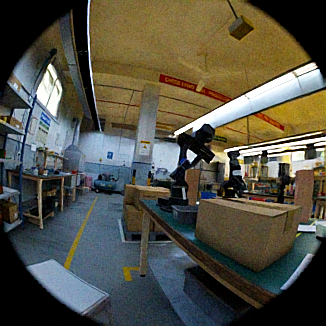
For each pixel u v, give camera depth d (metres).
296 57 1.799
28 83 1.561
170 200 0.951
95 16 1.639
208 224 0.453
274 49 1.914
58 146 3.868
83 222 2.366
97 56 2.845
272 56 2.129
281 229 0.266
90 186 6.180
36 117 2.208
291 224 0.282
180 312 0.560
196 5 1.471
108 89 4.491
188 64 2.388
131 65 3.291
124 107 5.922
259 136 7.490
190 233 0.550
